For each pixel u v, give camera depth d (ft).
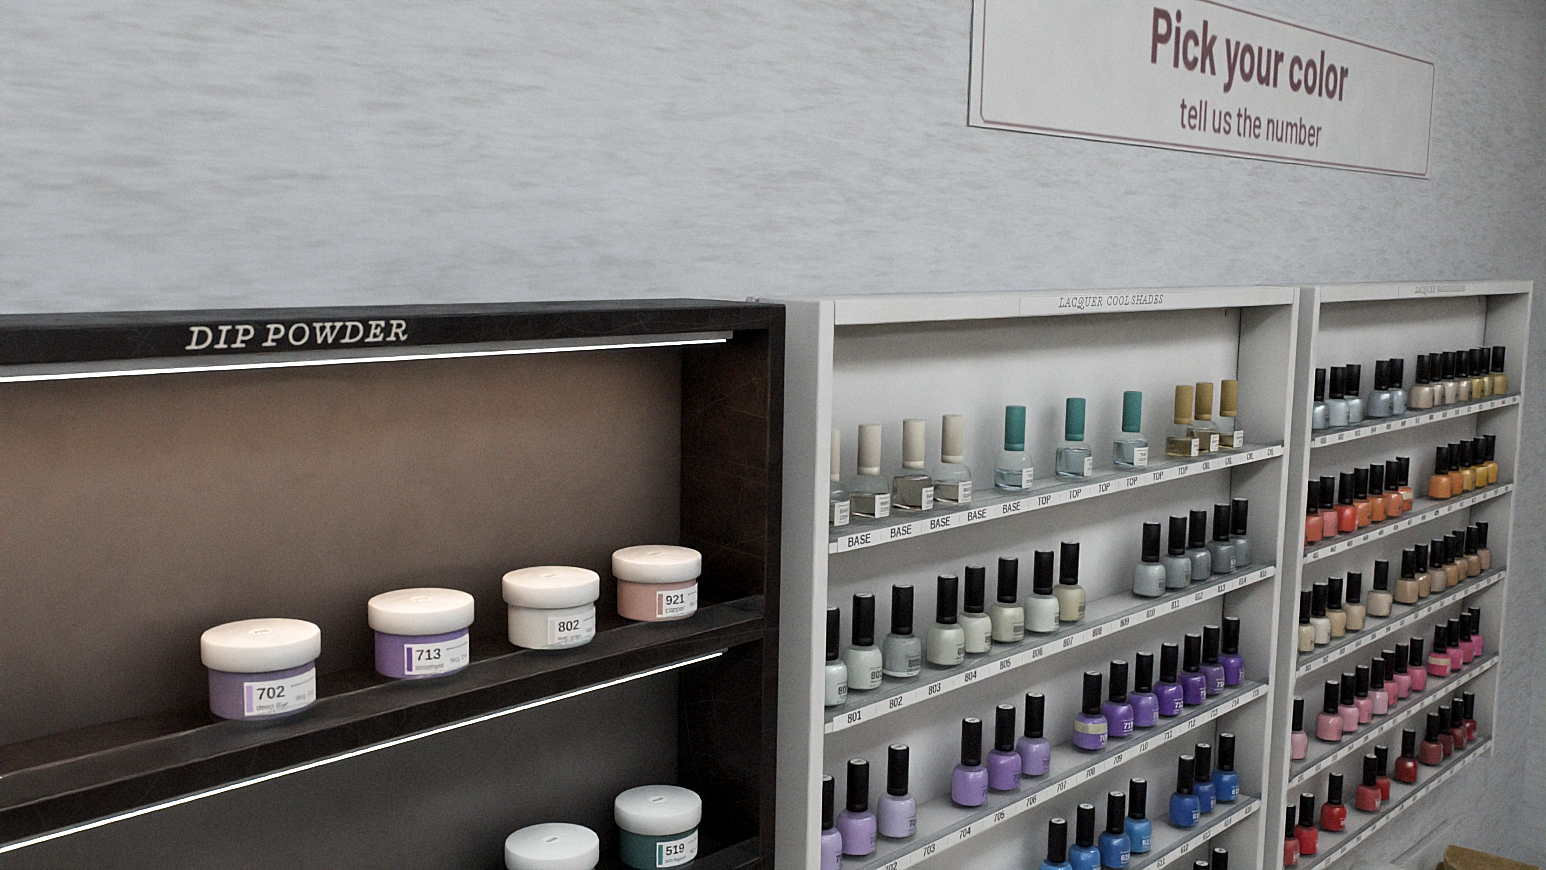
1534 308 8.231
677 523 3.428
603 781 3.338
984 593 4.190
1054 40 4.434
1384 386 6.270
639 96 3.268
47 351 2.092
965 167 4.185
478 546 3.016
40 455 2.364
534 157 3.074
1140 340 4.932
